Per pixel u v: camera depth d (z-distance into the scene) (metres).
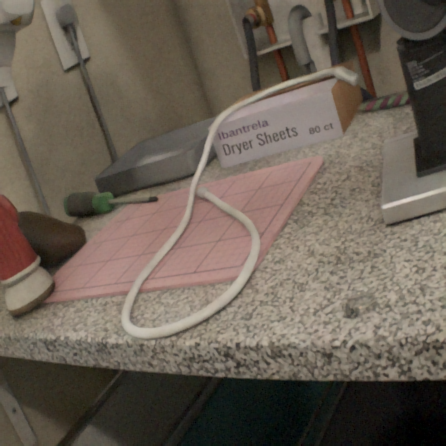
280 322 0.385
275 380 0.839
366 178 0.531
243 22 1.033
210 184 0.709
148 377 0.886
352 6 1.010
